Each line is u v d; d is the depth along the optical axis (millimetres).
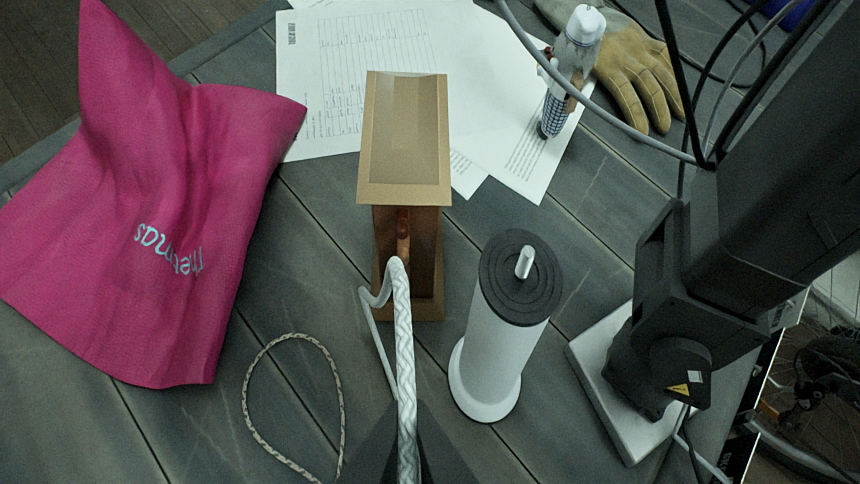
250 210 398
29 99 1623
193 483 328
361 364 377
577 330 405
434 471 89
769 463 1240
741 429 1241
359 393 366
